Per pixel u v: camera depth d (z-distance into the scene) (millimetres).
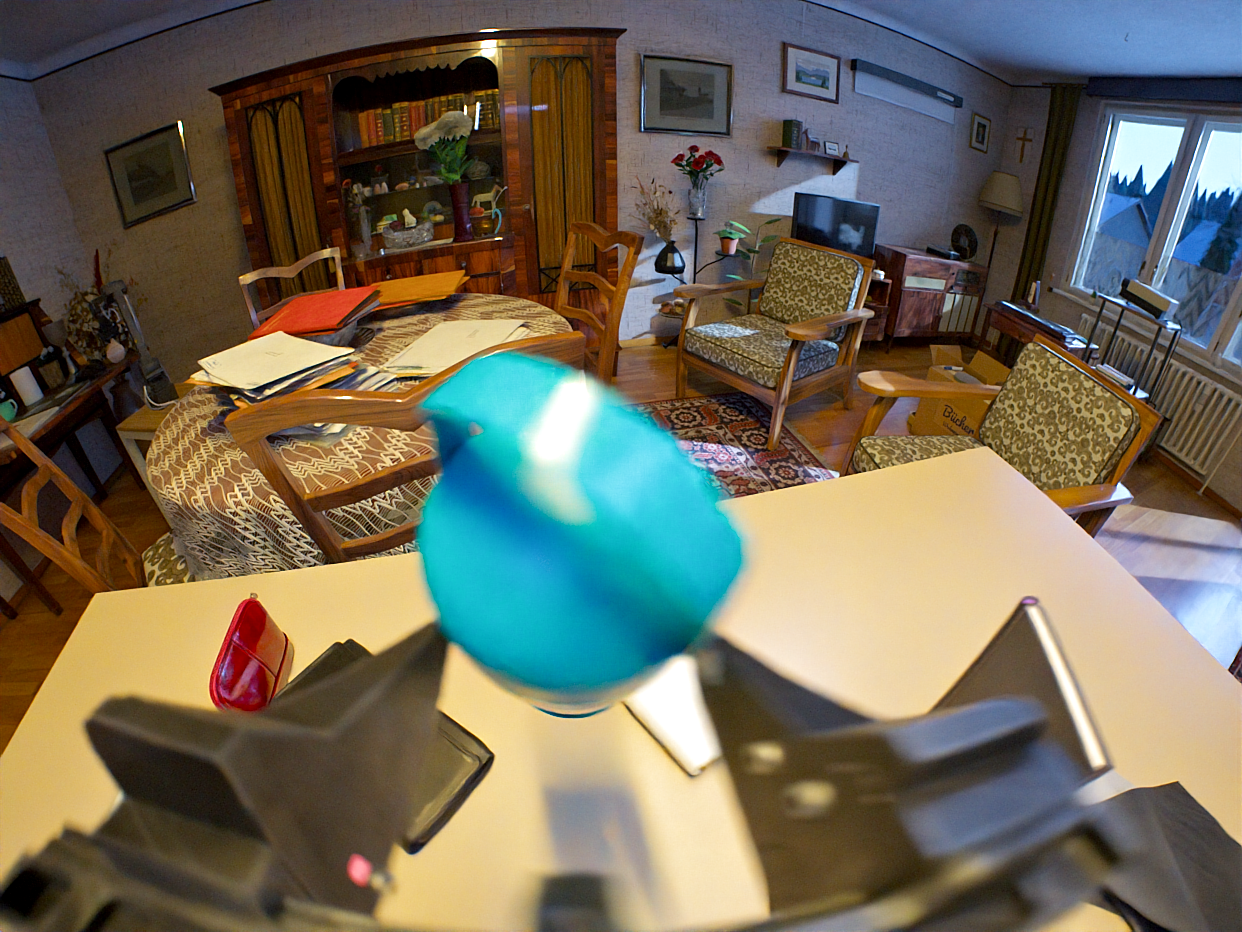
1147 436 878
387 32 1709
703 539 68
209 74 1485
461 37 1542
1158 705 285
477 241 2003
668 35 2070
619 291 1257
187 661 371
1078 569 461
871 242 2904
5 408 1048
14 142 1063
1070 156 2247
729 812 301
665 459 68
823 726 69
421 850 269
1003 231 3151
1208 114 1256
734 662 95
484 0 1740
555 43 1678
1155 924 143
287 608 448
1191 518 1632
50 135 1249
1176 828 182
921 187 2950
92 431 1861
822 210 2700
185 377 2419
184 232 1932
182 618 415
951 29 1940
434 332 1178
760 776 79
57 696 292
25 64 973
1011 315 2092
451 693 386
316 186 1778
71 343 1429
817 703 76
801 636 432
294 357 815
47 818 196
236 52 1476
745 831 82
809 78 2335
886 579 484
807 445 2231
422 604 467
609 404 70
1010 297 3297
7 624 1098
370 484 581
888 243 3199
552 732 360
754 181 2739
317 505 573
